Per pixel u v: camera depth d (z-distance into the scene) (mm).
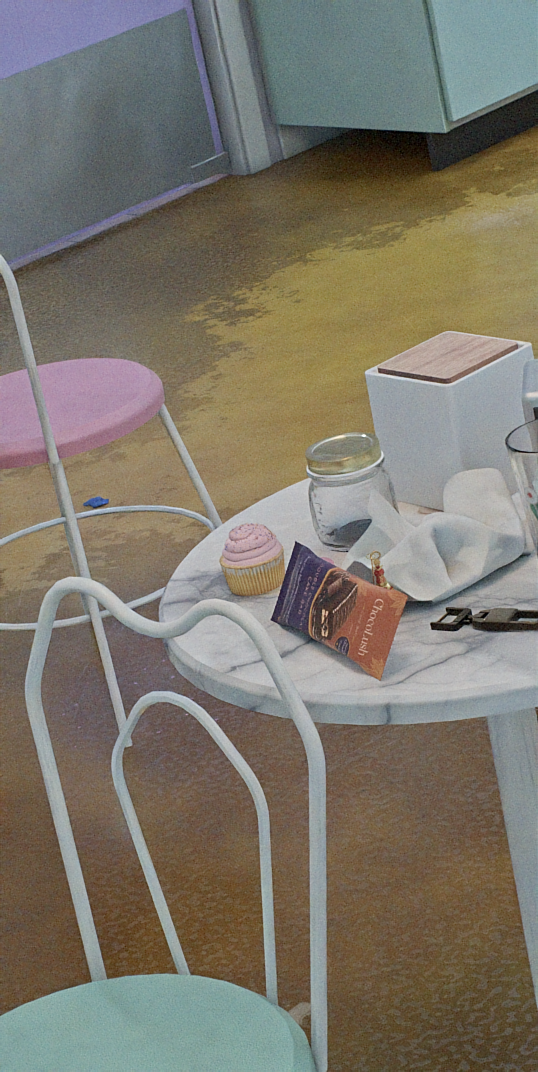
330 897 3511
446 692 2292
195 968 3416
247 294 6035
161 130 6850
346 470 2579
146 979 2481
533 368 2537
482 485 2554
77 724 4150
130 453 5229
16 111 6536
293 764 3880
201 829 3755
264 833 2332
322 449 2614
